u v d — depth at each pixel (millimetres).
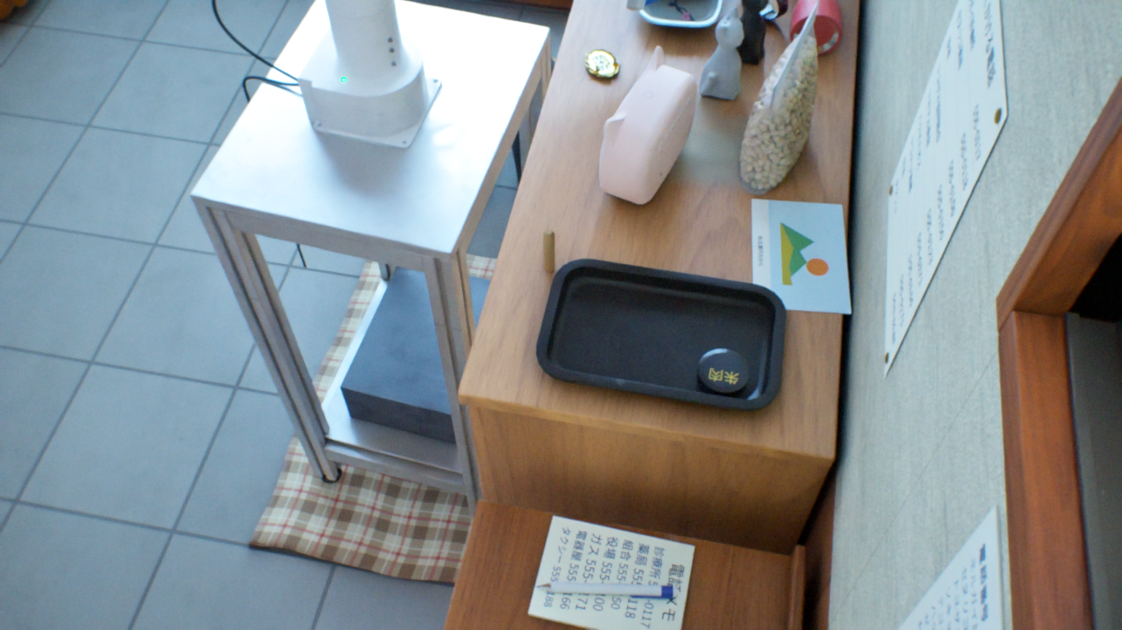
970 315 633
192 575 1801
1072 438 491
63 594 1782
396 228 1229
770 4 1353
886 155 1030
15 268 2187
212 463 1924
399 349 1758
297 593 1782
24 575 1801
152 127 2425
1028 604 447
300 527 1841
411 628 1747
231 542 1835
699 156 1208
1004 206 598
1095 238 483
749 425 1005
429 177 1275
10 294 2148
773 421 1007
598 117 1246
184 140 2400
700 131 1232
